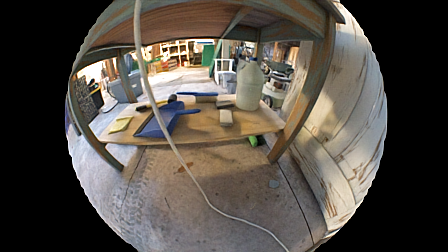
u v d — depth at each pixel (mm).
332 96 271
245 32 483
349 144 189
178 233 195
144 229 149
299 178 409
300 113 302
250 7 123
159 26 206
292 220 230
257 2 102
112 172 317
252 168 493
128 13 59
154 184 363
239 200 350
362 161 103
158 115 138
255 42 529
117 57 351
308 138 413
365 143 108
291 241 135
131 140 295
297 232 167
